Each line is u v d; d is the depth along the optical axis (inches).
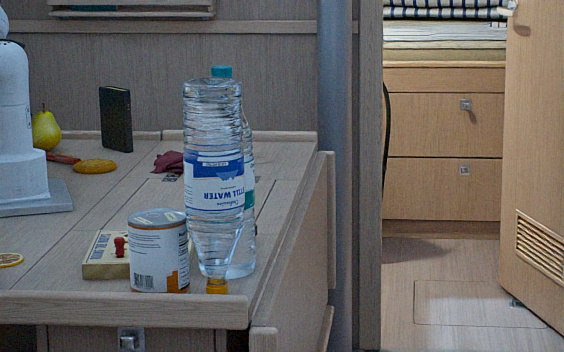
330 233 104.99
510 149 141.15
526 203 137.79
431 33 169.06
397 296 145.09
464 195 165.74
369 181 122.75
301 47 120.50
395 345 129.84
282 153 98.73
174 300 62.33
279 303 69.16
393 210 167.45
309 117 122.26
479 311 139.78
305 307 85.30
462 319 137.29
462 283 149.50
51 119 99.69
